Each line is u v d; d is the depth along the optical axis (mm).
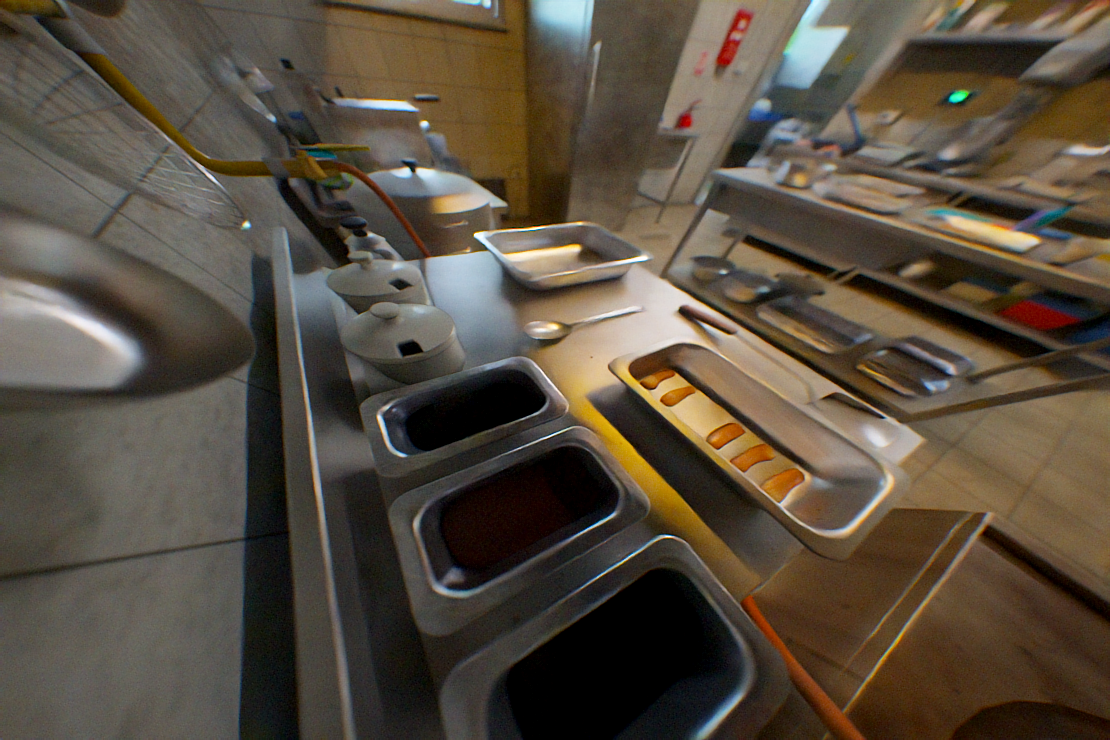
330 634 138
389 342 264
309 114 945
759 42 2219
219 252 341
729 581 241
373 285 328
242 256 388
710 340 471
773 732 238
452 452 207
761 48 2265
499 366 270
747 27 2068
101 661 108
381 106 1017
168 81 490
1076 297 1696
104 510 132
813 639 302
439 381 252
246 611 162
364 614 160
